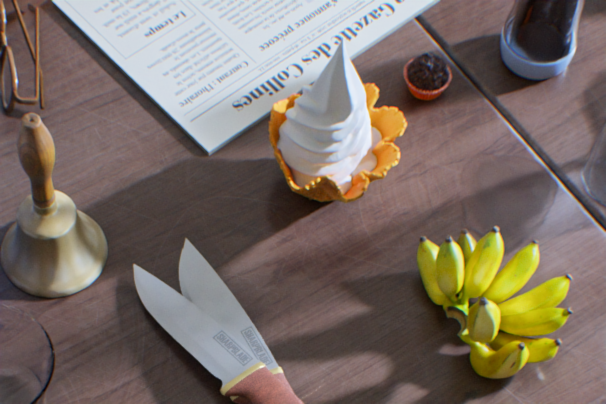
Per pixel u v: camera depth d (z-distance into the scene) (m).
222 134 1.153
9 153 1.148
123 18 1.209
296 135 1.064
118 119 1.165
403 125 1.088
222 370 1.036
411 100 1.179
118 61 1.187
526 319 1.042
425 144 1.158
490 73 1.194
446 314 1.058
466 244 1.079
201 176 1.140
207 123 1.158
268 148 1.154
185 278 1.084
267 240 1.113
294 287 1.093
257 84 1.178
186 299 1.072
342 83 1.018
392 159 1.078
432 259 1.075
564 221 1.125
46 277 1.077
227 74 1.182
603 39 1.213
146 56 1.190
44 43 1.201
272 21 1.210
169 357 1.063
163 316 1.065
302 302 1.087
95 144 1.153
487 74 1.193
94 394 1.048
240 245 1.110
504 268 1.070
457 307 1.055
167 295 1.075
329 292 1.092
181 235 1.114
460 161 1.151
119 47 1.194
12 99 1.138
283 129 1.077
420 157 1.152
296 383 1.055
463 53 1.203
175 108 1.165
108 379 1.054
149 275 1.087
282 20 1.210
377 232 1.118
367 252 1.109
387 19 1.213
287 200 1.131
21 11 1.217
